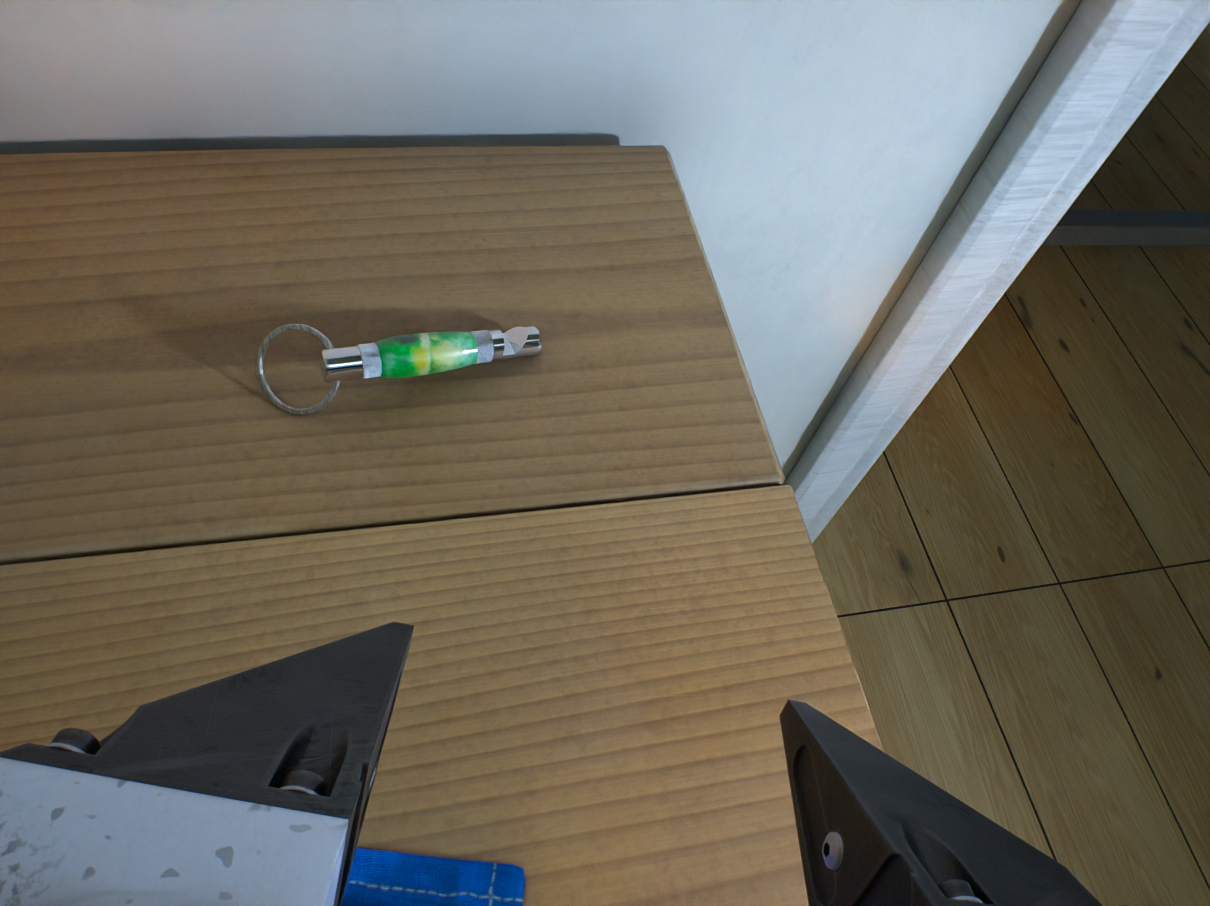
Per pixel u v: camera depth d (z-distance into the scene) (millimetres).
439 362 283
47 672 224
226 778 100
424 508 267
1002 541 1240
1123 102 425
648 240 350
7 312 286
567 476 281
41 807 88
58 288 294
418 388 292
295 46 333
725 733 242
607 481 283
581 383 304
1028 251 510
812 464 695
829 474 709
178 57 327
